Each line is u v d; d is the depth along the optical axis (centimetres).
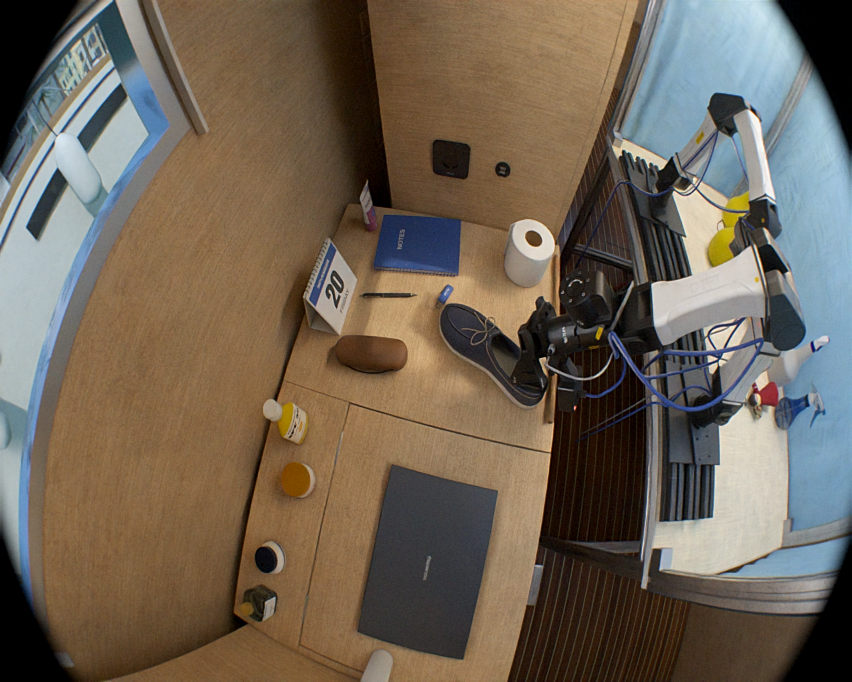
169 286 32.4
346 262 75.0
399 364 62.0
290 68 43.1
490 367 60.8
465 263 73.9
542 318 48.8
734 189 77.7
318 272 59.5
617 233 174.3
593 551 70.9
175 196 29.6
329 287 63.2
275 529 53.6
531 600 48.4
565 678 90.9
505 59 41.6
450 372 64.6
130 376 27.2
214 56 26.3
